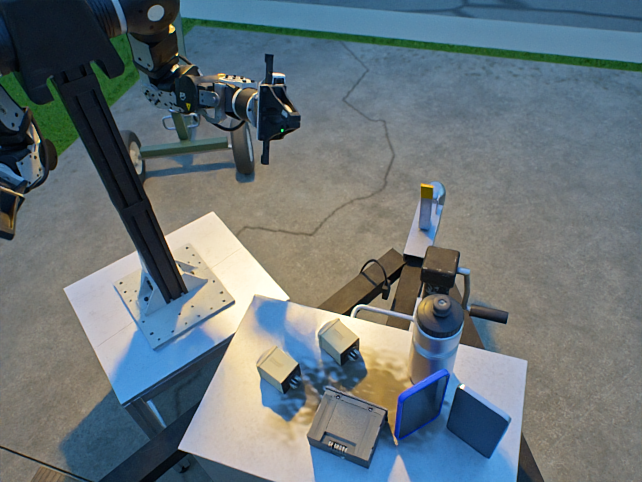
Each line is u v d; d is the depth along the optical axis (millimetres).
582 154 2291
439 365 782
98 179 2377
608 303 1765
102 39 794
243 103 837
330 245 2019
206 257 1383
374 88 2749
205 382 1658
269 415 847
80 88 845
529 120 2480
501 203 2117
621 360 1622
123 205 1029
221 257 1380
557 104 2553
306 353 915
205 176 2345
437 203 1409
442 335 719
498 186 2186
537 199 2120
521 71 2773
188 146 2225
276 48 3106
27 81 768
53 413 1618
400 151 2381
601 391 1559
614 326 1705
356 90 2746
